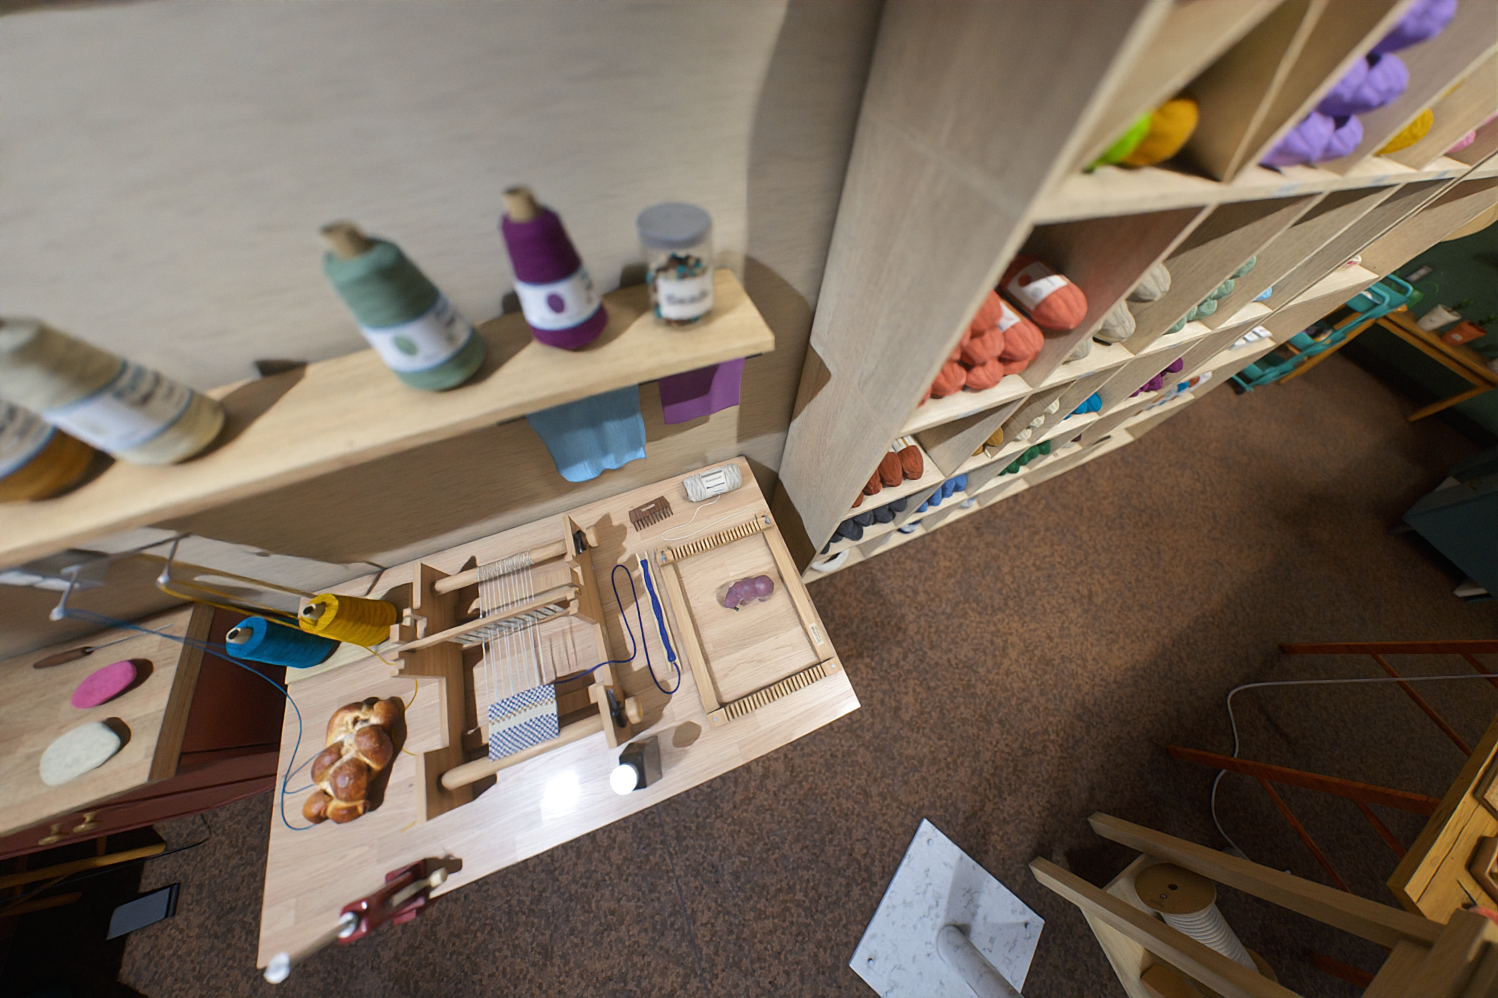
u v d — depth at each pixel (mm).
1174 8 250
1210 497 1975
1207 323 829
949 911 1098
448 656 729
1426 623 1643
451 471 689
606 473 894
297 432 381
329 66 263
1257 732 1384
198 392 356
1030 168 288
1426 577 1778
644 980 1001
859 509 925
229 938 966
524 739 624
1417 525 1804
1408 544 1882
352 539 729
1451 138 484
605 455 715
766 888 1126
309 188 314
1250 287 743
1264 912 1100
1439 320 2227
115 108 233
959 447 902
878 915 1091
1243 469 2094
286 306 379
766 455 1124
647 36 321
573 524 830
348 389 414
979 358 568
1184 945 730
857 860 1170
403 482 662
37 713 563
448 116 315
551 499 894
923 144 371
